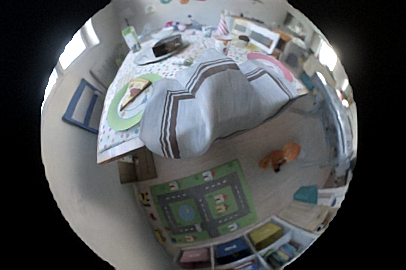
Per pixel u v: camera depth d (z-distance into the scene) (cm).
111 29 45.0
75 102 26.9
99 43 35.1
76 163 25.4
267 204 66.9
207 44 36.5
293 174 73.2
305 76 97.1
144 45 50.5
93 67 40.1
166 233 62.6
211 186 80.0
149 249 37.6
